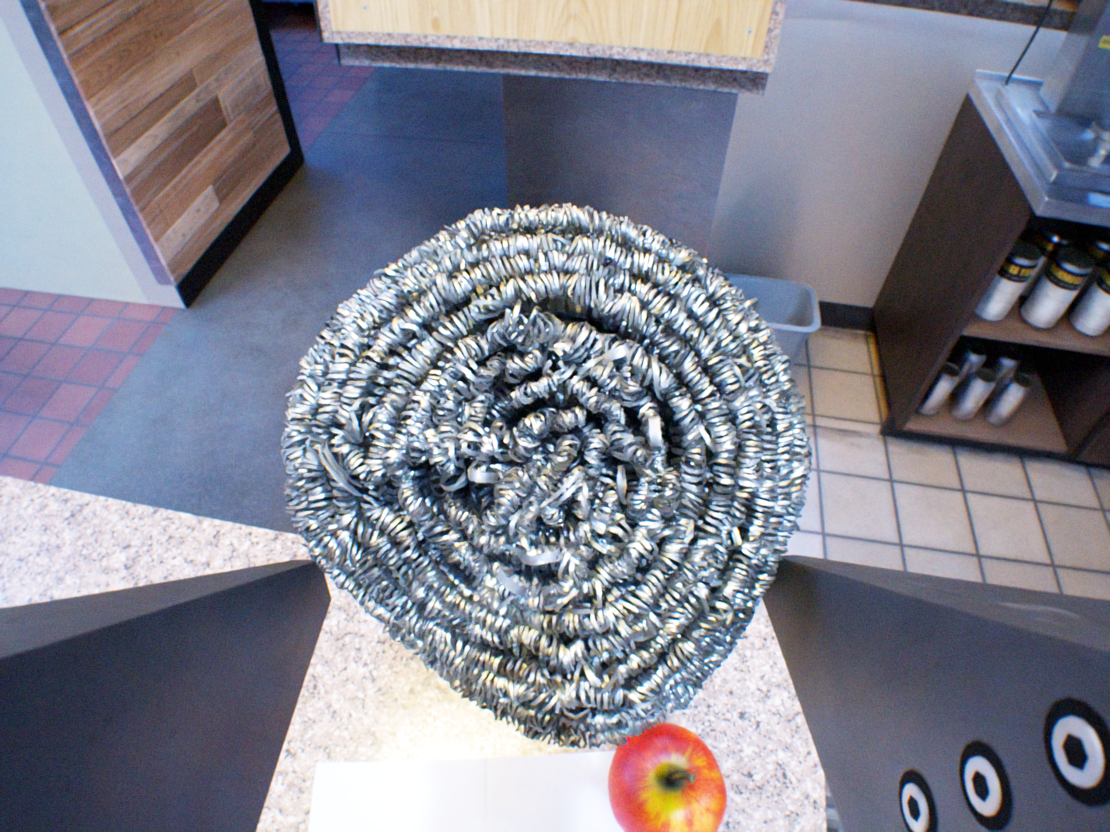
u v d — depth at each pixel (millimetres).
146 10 1850
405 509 102
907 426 1788
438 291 106
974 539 1693
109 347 2163
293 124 2771
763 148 1803
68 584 471
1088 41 1234
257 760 94
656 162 1198
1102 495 1774
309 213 2651
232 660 88
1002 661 59
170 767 71
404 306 106
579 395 99
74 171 1900
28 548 489
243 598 92
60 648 55
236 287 2356
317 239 2536
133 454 1877
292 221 2617
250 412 1979
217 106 2261
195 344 2169
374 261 2443
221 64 2239
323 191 2755
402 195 2726
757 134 1776
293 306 2286
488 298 101
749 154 1824
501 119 3150
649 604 101
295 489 115
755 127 1763
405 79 3458
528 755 401
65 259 2204
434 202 2690
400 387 104
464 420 102
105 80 1755
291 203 2701
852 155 1767
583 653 102
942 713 69
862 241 1957
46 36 1571
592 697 100
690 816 327
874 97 1640
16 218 2093
